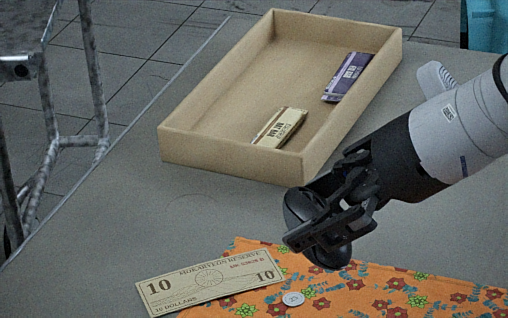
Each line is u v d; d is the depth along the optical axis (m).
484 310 1.473
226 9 4.114
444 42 3.856
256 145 1.682
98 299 1.535
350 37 1.944
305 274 1.546
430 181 1.201
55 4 2.135
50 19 2.097
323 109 1.822
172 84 1.920
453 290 1.504
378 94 1.859
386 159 1.209
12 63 2.035
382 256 1.564
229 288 1.528
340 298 1.506
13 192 2.243
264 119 1.811
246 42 1.915
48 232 1.647
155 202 1.684
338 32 1.949
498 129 1.152
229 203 1.672
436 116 1.181
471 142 1.167
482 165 1.189
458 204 1.638
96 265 1.587
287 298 1.508
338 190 1.252
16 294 1.552
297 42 1.979
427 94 1.245
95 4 4.202
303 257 1.572
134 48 3.951
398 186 1.212
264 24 1.959
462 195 1.652
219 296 1.517
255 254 1.579
